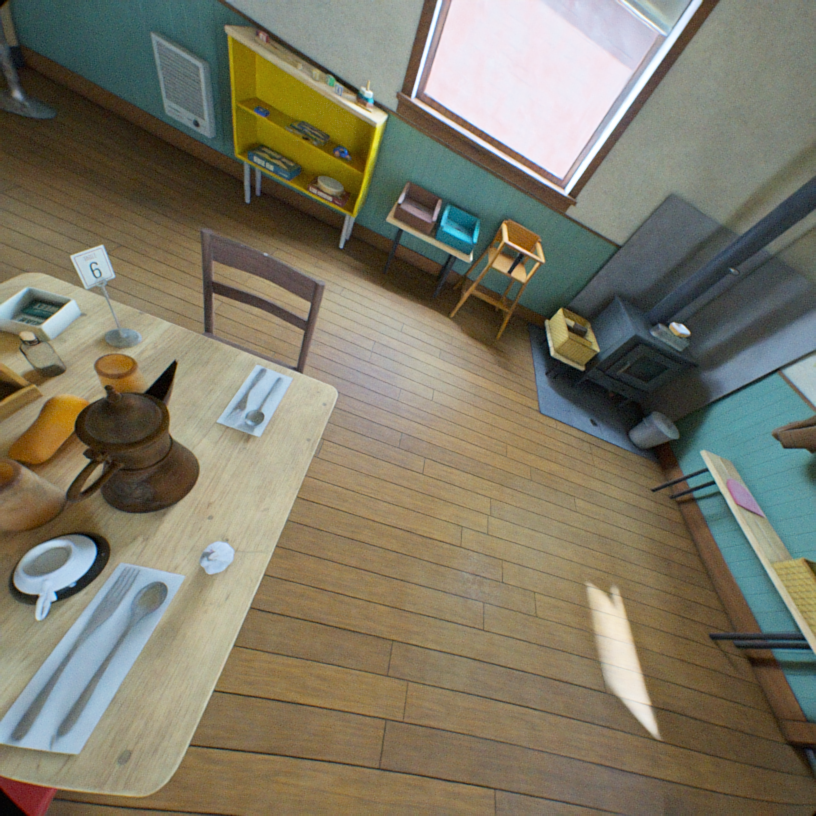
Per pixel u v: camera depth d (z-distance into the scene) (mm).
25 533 527
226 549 582
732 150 2206
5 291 732
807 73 1948
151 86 2408
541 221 2642
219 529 625
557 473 2196
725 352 2610
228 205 2476
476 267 3001
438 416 2068
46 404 592
